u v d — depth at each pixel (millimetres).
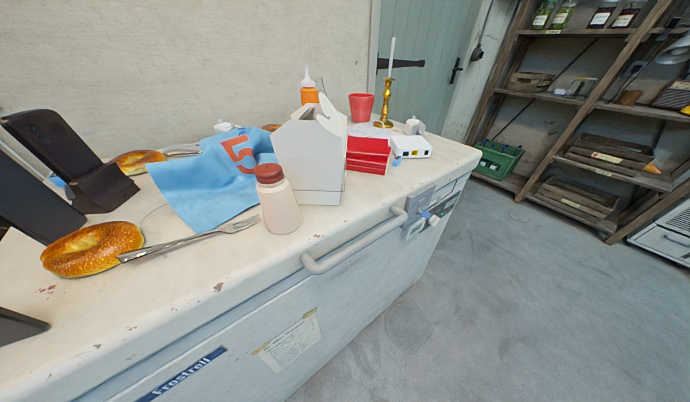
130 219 335
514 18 1475
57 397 196
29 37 410
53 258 244
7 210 242
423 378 857
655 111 1183
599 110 1557
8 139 456
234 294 274
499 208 1822
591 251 1460
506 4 1327
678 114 1141
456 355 926
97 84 492
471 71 1491
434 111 1464
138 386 265
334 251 398
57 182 391
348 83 914
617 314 1106
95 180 330
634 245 1526
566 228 1646
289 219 310
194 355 302
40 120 275
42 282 245
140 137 588
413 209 484
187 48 552
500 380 862
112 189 353
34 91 445
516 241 1508
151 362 258
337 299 543
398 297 1074
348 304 622
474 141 2285
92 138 532
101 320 215
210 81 617
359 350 926
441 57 1206
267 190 272
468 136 1984
